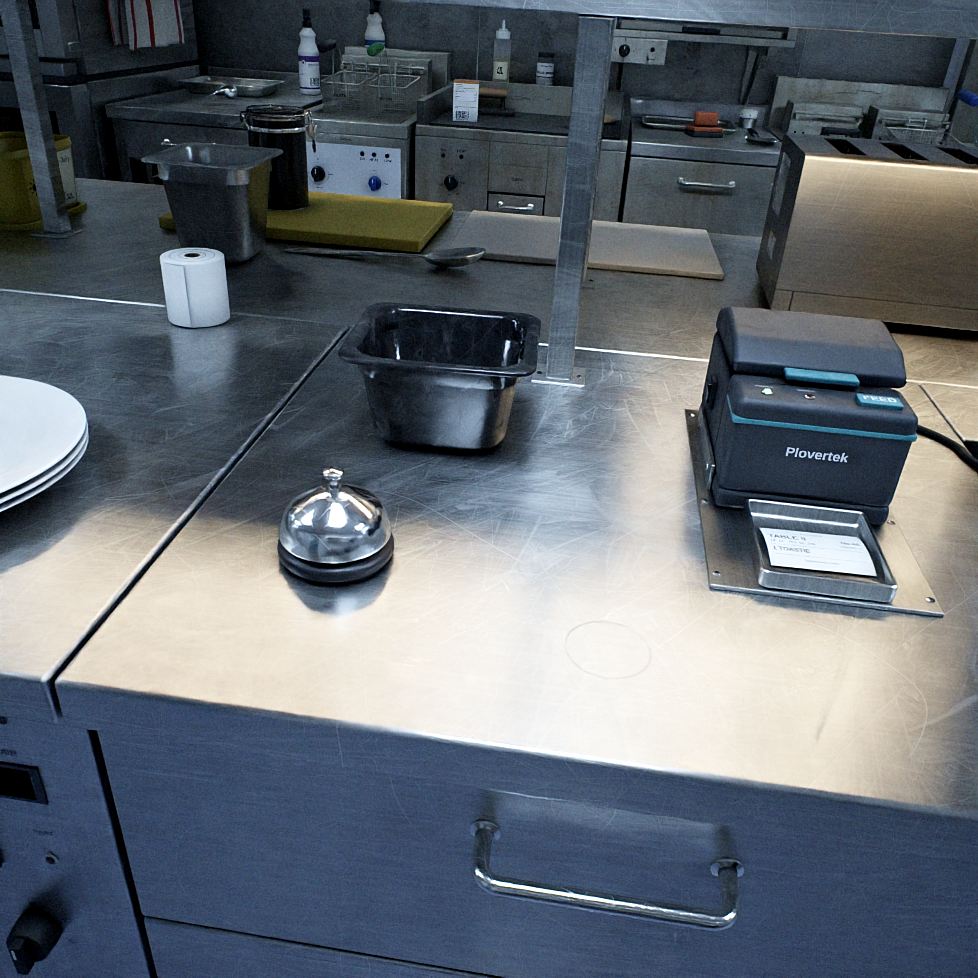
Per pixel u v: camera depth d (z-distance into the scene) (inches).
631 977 24.86
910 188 42.92
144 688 20.59
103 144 110.47
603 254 55.92
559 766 19.62
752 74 121.64
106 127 110.69
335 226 56.78
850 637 23.72
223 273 41.54
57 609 22.93
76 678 20.75
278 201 59.25
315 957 26.65
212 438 31.85
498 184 109.19
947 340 46.13
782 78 121.10
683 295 50.63
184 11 126.87
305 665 21.58
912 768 19.71
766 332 29.50
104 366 37.05
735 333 29.45
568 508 28.88
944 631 24.18
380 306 33.86
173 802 23.82
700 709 20.98
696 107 127.01
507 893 20.90
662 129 115.94
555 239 58.67
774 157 103.14
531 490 29.79
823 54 124.46
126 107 107.47
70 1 100.80
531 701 20.91
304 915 25.62
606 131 112.65
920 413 37.42
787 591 25.17
